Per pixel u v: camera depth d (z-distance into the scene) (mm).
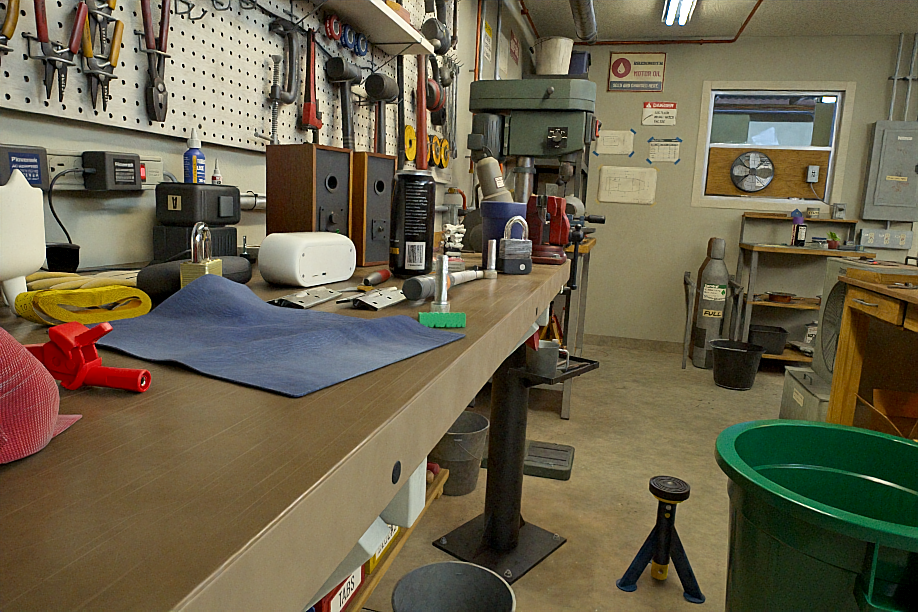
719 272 4117
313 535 231
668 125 4454
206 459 248
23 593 159
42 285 596
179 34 950
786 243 4366
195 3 978
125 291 508
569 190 4714
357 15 1408
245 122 1139
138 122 889
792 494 1120
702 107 4371
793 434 1517
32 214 495
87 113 800
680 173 4484
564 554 1861
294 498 219
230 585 179
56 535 187
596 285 4770
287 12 1232
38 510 201
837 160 4194
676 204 4524
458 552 1826
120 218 901
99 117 819
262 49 1169
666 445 2790
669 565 1824
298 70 1255
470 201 2991
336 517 250
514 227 1054
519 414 1781
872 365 2464
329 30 1367
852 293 2237
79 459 241
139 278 586
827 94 4189
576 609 1602
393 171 1051
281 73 1241
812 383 2781
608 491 2300
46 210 781
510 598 1251
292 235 736
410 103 1991
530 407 3244
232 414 300
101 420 283
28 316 460
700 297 4229
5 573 166
